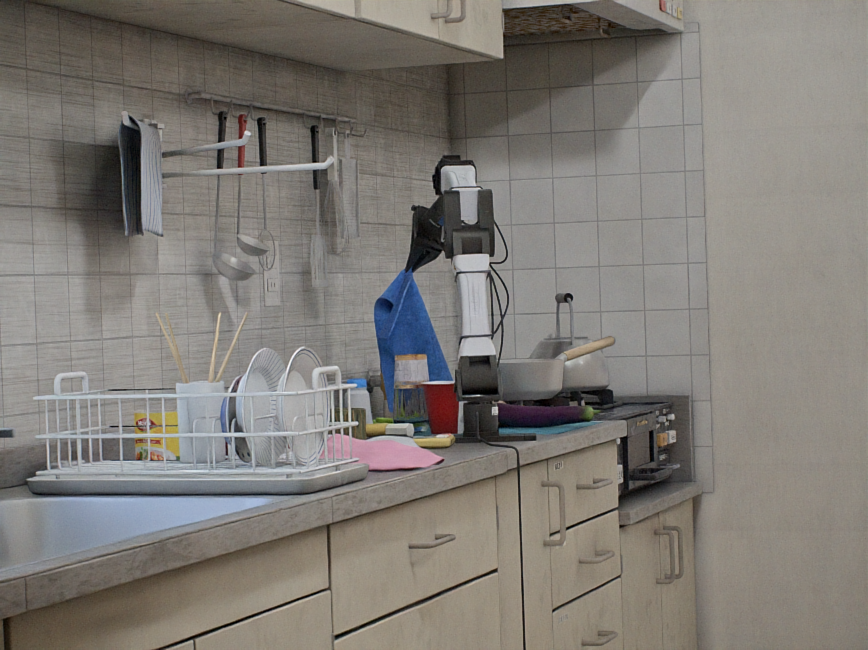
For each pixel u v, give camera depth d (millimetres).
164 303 3859
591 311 5217
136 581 2503
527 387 4631
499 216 5288
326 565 3031
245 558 2782
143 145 3506
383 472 3383
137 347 3759
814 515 5055
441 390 4194
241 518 2723
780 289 5068
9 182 3375
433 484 3385
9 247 3370
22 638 2263
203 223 4016
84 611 2387
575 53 5214
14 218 3386
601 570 4362
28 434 3409
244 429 3111
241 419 3136
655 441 4926
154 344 3819
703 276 5124
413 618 3348
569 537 4156
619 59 5178
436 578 3450
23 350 3401
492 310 4027
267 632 2839
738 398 5108
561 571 4100
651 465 4886
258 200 4249
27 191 3425
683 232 5137
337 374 3189
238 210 4065
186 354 3936
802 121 5041
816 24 5024
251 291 4207
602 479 4314
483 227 4069
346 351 4654
